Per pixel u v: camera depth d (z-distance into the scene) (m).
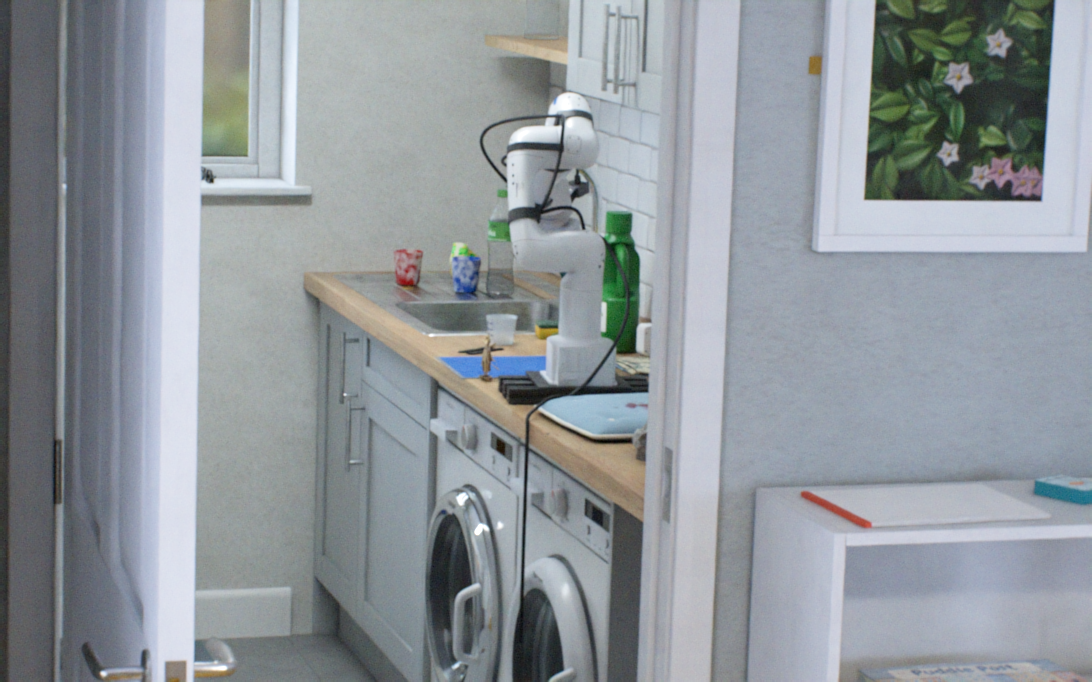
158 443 3.072
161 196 3.032
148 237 3.129
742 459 4.244
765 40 4.150
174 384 3.054
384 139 7.024
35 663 3.972
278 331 7.025
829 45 4.152
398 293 6.739
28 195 3.867
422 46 7.014
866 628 4.304
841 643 4.296
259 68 7.093
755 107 4.162
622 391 5.365
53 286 3.902
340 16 6.944
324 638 7.126
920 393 4.309
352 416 6.741
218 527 7.060
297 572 7.136
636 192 6.480
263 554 7.104
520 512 5.443
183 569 3.088
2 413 3.922
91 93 3.632
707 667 4.262
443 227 7.102
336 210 7.018
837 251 4.208
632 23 5.487
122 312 3.368
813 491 4.191
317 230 7.012
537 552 5.339
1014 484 4.322
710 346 4.182
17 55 3.833
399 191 7.055
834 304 4.246
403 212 7.066
